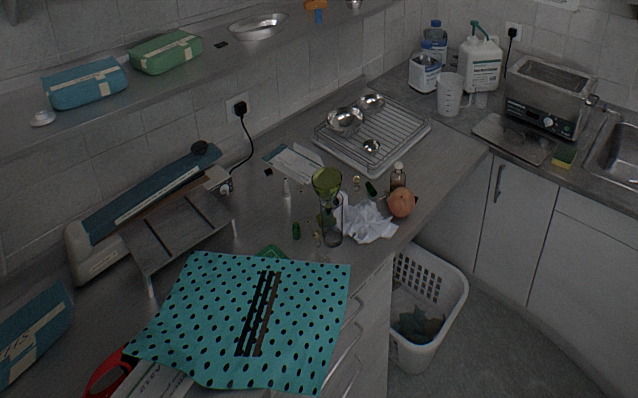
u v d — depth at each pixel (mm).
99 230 952
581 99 1429
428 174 1344
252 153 1387
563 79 1628
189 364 798
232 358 818
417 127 1568
